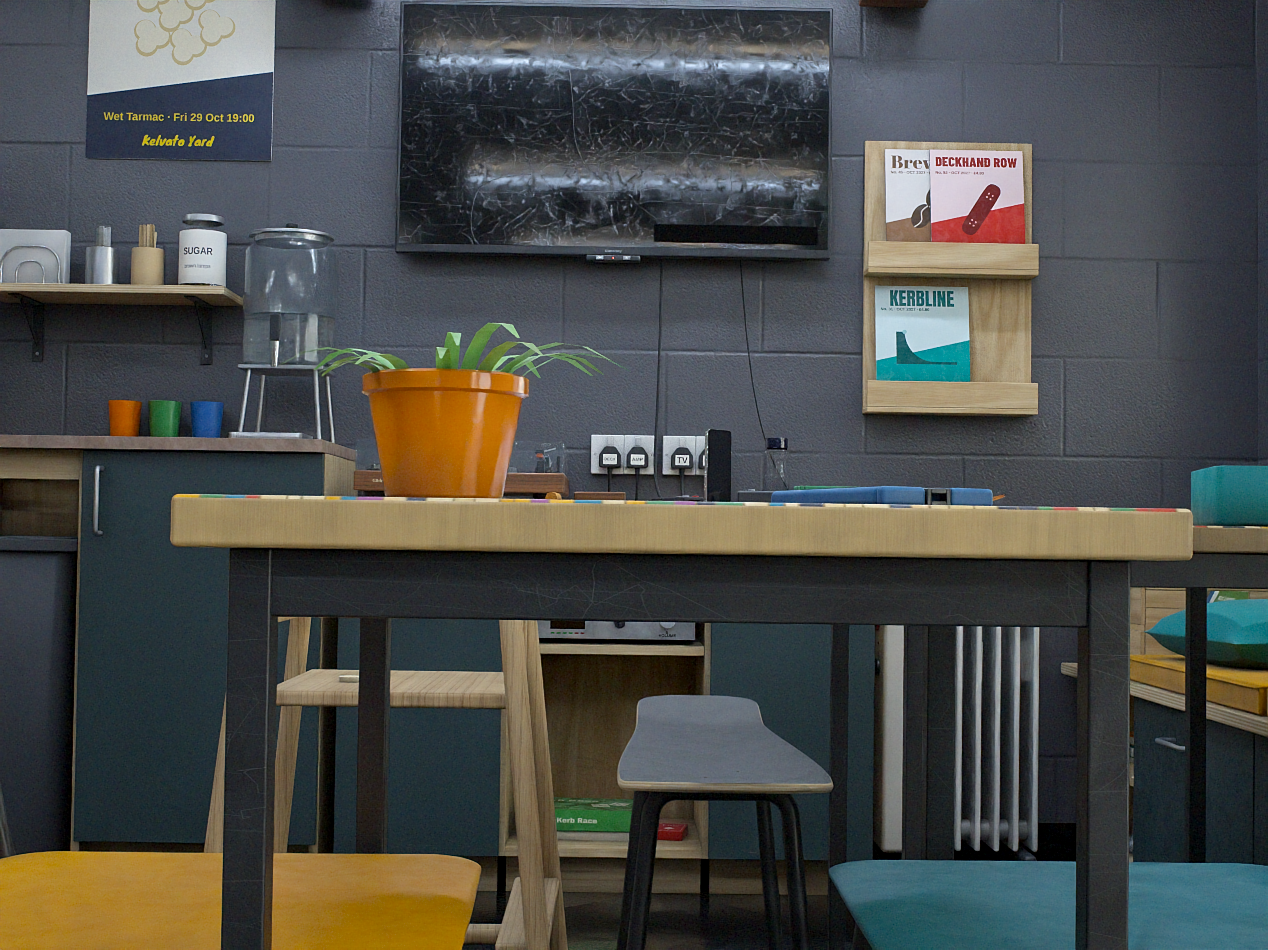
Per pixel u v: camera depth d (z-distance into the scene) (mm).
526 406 3745
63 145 3754
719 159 3694
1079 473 3754
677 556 969
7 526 3709
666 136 3694
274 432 3737
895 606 969
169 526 3287
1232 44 3793
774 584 969
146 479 3290
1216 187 3780
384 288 3751
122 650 3277
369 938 1102
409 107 3690
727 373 3753
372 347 3746
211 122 3753
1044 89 3784
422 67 3694
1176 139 3783
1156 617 3334
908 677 1854
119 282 3745
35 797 3339
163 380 3738
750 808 3292
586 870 3353
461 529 938
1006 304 3753
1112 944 961
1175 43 3791
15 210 3748
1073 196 3776
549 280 3756
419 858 1369
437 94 3692
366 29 3771
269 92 3757
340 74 3767
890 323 3732
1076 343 3764
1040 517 942
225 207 3753
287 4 3771
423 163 3686
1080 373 3762
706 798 1960
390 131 3764
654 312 3756
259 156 3752
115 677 3275
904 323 3732
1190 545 943
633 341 3753
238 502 937
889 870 1354
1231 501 1902
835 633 2494
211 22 3762
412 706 2084
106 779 3268
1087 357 3763
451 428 1035
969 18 3788
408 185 3684
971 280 3754
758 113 3698
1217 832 2790
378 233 3755
